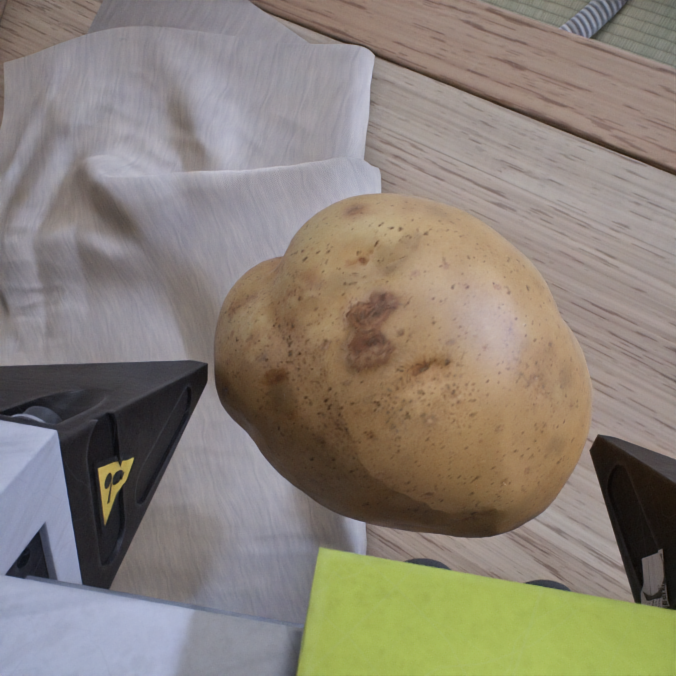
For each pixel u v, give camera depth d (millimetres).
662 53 851
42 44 284
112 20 266
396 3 217
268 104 235
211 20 247
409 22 216
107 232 252
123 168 252
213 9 246
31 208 280
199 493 257
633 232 194
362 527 230
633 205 193
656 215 191
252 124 239
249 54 240
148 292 259
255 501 249
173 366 118
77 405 85
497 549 217
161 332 261
